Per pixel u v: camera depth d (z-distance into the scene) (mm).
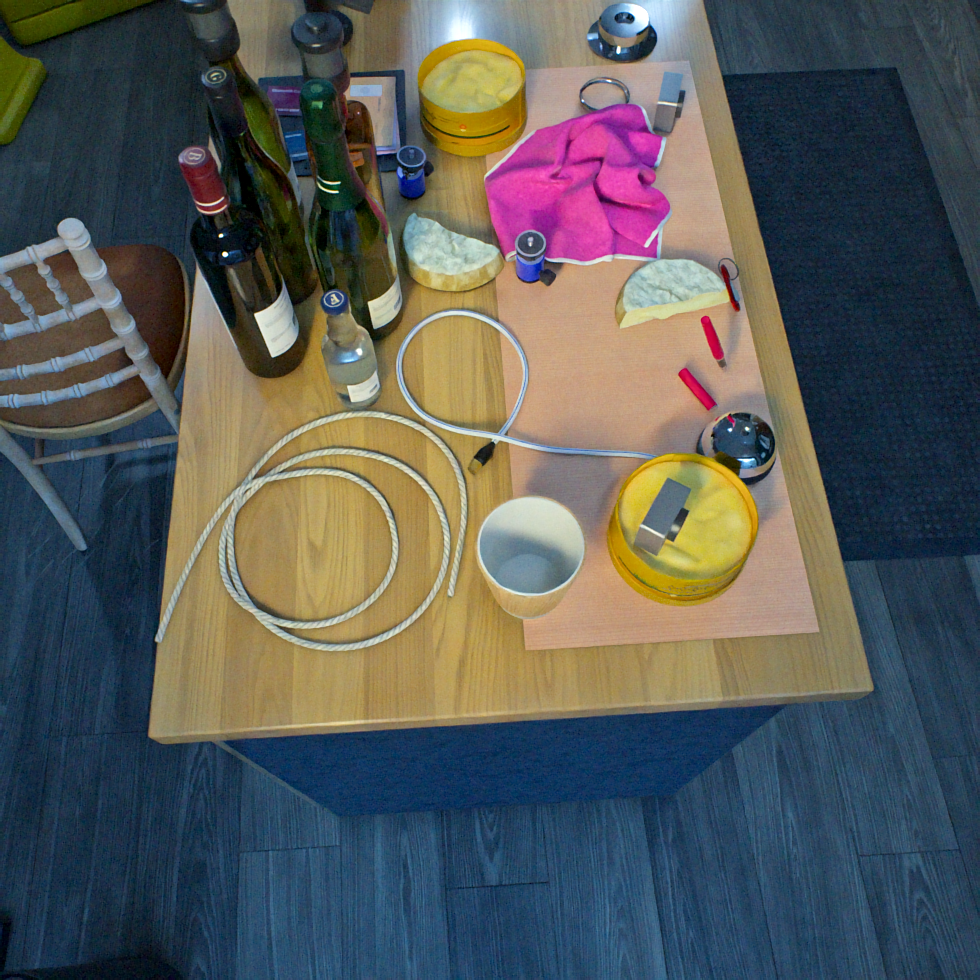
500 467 983
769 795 1706
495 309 1076
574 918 1620
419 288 1091
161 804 1717
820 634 896
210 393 1031
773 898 1629
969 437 2023
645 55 1257
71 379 1541
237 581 923
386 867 1662
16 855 1681
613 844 1673
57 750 1764
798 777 1719
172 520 962
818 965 1581
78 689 1816
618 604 912
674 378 1028
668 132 1196
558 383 1028
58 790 1731
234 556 942
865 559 1909
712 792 1710
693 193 1149
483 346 1053
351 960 1596
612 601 913
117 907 1640
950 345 2131
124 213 2365
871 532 1926
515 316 1070
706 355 1041
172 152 2458
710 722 1073
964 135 2439
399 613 912
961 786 1708
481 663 889
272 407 1021
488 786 1452
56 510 1793
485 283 1093
